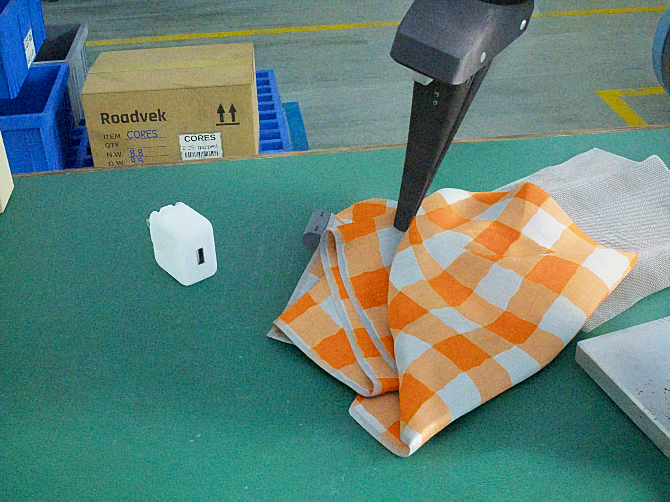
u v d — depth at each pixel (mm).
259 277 620
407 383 485
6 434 489
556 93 2875
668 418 463
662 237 650
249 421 494
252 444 478
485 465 460
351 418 494
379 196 719
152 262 641
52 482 457
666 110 2734
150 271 631
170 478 458
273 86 2609
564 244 590
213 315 582
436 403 470
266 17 3689
